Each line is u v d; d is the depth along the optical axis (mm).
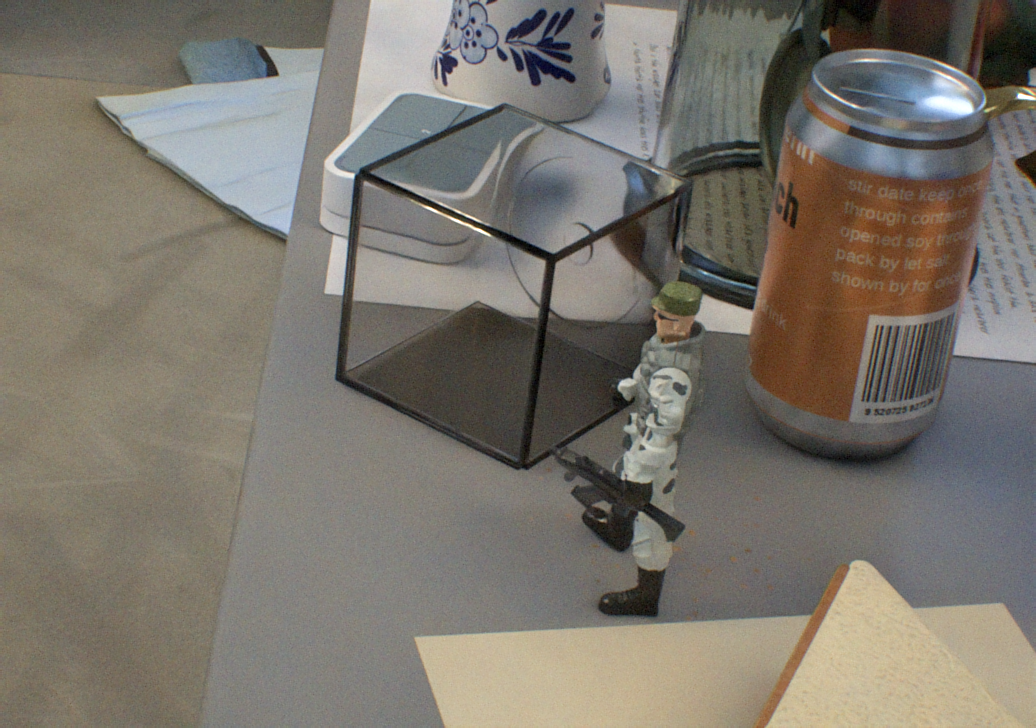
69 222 2508
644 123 1051
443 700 702
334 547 762
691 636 740
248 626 723
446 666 715
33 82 2786
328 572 751
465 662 718
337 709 695
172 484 2123
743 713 710
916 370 816
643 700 711
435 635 729
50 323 2333
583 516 780
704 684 720
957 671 660
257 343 2341
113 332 2331
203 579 2010
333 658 715
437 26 1118
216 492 2120
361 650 719
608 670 722
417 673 713
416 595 745
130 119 2703
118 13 2976
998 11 1046
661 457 713
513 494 798
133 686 1882
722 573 772
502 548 771
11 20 2929
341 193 926
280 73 2845
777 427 837
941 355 822
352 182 923
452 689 706
